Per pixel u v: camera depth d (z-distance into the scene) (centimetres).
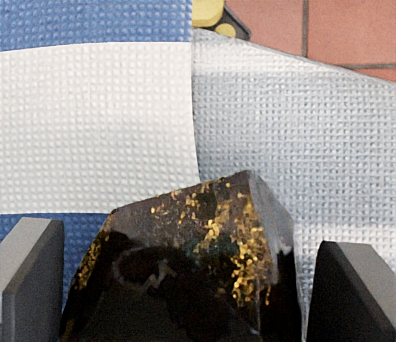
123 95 13.2
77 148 13.4
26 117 13.7
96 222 13.3
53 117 13.5
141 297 11.1
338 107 12.7
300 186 12.8
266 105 13.0
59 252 11.7
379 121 12.6
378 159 12.5
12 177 13.7
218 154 13.1
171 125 13.0
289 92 12.9
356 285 9.2
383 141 12.5
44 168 13.6
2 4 13.7
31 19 13.5
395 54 95.5
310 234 12.7
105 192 13.3
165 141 13.1
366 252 10.5
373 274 9.6
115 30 13.1
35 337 10.1
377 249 12.5
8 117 13.8
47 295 10.9
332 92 12.8
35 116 13.6
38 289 10.1
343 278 9.7
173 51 12.9
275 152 12.9
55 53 13.4
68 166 13.5
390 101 12.7
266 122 12.9
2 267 9.4
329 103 12.7
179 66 12.9
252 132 13.0
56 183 13.5
